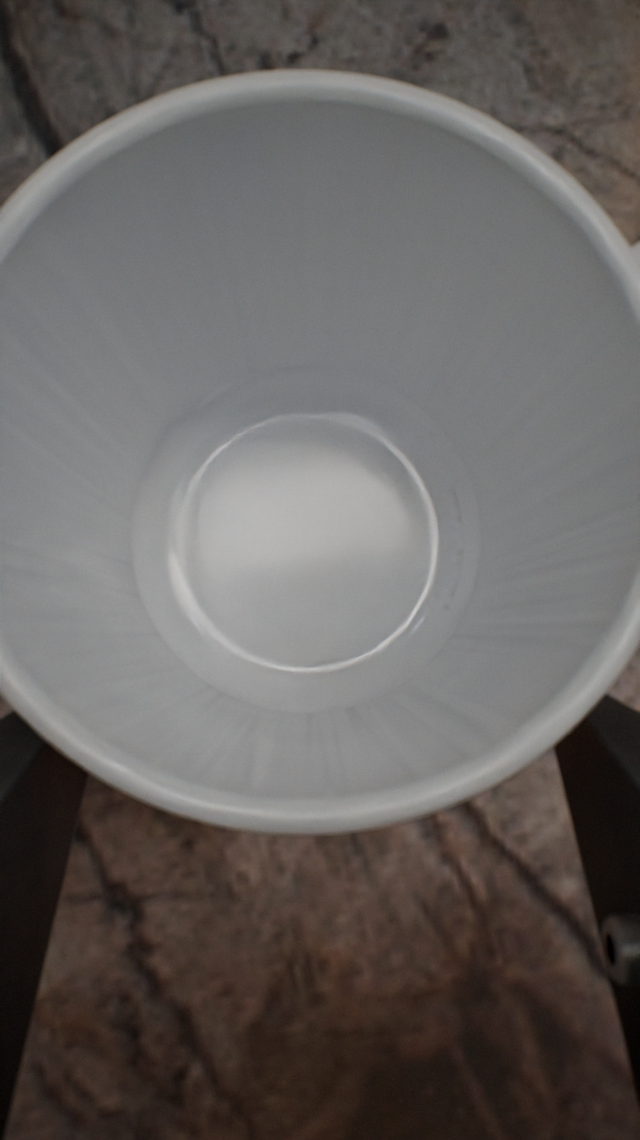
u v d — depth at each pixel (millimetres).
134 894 174
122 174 94
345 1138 170
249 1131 170
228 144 97
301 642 172
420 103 90
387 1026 172
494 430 144
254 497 175
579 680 85
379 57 193
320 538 174
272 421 176
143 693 116
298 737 128
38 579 106
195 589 173
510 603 133
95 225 98
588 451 108
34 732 92
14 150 189
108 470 145
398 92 90
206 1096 170
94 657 110
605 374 99
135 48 192
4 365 98
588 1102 172
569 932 175
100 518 144
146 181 97
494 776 83
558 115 193
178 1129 170
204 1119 170
